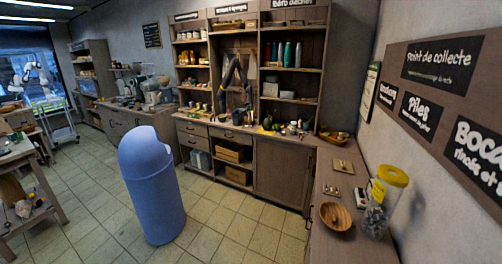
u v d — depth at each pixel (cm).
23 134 154.2
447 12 50.6
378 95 104.7
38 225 153.5
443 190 45.8
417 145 63.1
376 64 117.1
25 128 221.8
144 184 126.5
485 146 30.7
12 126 223.5
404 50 75.1
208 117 208.4
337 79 159.7
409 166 66.8
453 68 42.9
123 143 120.7
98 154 292.8
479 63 34.0
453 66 43.0
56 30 356.4
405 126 68.0
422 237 51.5
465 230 35.6
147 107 228.5
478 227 32.2
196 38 194.5
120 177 237.5
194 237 160.6
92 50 289.6
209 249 150.4
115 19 279.6
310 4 129.2
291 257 144.4
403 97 72.3
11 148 126.3
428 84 54.7
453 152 40.2
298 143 153.2
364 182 101.6
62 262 126.0
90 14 313.1
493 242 28.1
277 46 171.7
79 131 386.4
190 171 256.2
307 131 173.4
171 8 218.3
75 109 408.1
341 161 120.5
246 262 140.9
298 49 151.1
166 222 147.7
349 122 167.1
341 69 155.4
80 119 434.4
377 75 113.7
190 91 246.7
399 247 64.0
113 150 307.7
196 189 221.4
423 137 54.6
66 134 312.0
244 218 182.0
